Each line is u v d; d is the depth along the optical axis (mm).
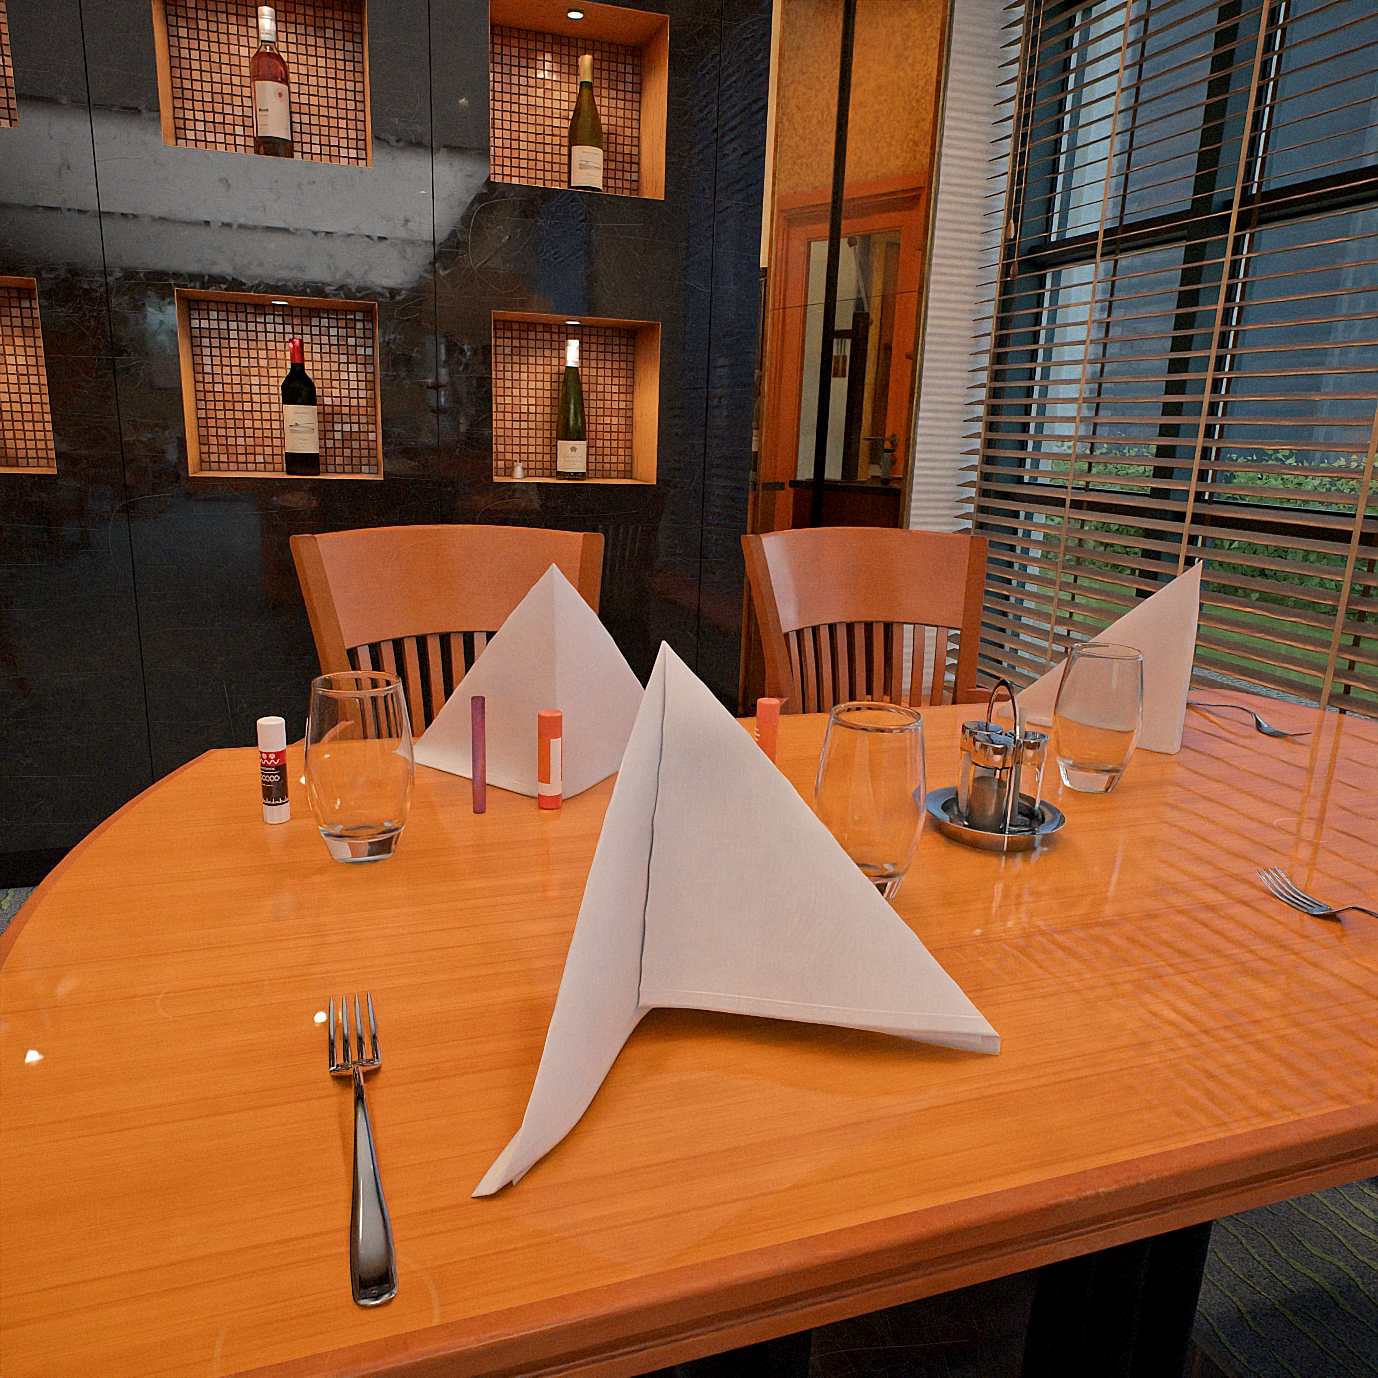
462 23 2185
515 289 2346
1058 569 2444
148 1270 394
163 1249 404
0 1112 479
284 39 2273
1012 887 759
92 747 2292
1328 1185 509
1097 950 670
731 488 2628
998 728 855
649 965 548
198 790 893
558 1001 471
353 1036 548
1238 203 1922
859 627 1820
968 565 1827
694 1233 422
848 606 1808
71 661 2237
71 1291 384
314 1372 355
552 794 874
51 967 604
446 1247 410
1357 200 1884
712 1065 534
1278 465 1911
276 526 2305
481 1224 423
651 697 546
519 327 2579
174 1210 424
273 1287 389
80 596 2213
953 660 2973
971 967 642
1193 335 2155
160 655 2292
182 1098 493
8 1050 525
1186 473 2234
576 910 698
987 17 2549
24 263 2040
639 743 535
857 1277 421
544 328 2596
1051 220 2681
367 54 2149
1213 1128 499
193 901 691
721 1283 400
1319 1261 1400
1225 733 1188
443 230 2269
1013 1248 451
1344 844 865
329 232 2199
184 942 638
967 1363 1153
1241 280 1935
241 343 2388
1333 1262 1399
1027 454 2566
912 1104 509
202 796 879
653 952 549
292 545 1459
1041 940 680
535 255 2343
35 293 2238
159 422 2182
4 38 2117
